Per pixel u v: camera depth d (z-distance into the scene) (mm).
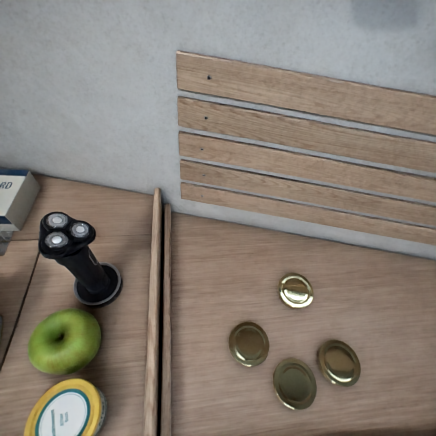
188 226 544
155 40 296
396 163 374
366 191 436
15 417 315
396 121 324
